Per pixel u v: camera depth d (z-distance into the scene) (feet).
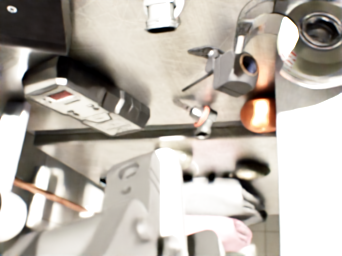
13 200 1.582
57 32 1.078
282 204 1.095
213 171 2.537
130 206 0.235
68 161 2.566
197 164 2.425
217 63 1.226
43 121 1.957
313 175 1.000
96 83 1.436
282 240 1.069
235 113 1.711
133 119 1.607
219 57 1.225
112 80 1.517
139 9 1.121
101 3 1.109
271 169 2.410
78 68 1.380
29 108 1.769
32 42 1.125
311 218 0.969
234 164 2.371
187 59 1.343
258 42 1.224
